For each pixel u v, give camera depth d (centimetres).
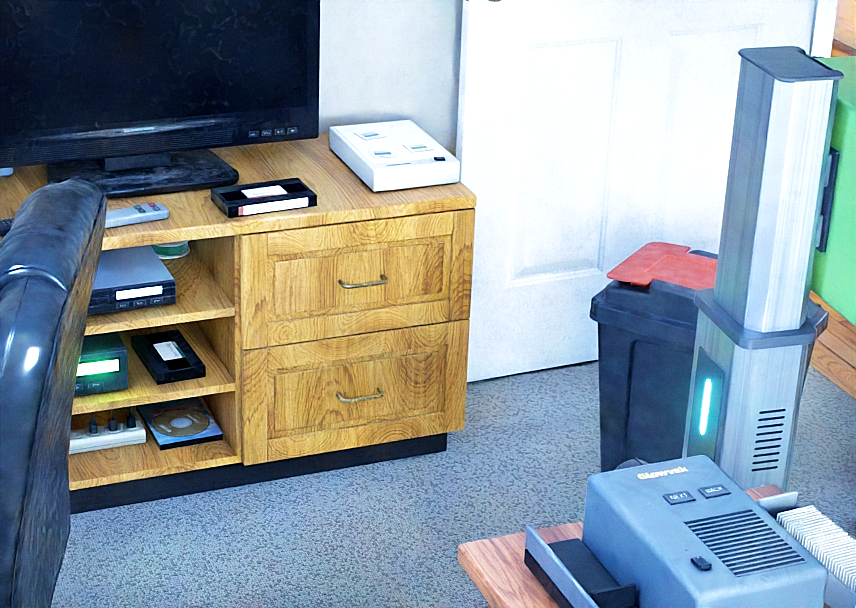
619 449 358.1
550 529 204.9
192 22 339.8
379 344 354.8
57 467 234.8
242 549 339.7
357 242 343.3
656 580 181.4
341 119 383.5
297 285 342.2
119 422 365.5
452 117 394.0
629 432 357.0
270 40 347.6
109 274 339.6
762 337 223.6
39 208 209.9
